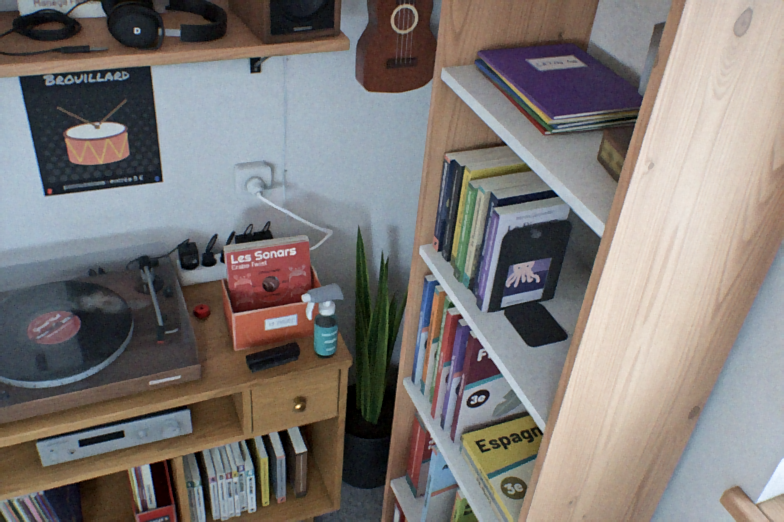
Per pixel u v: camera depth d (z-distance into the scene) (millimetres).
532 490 1148
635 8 1158
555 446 1086
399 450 1755
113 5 1384
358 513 2241
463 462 1445
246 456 1906
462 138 1292
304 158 1885
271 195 1912
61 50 1294
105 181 1720
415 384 1589
